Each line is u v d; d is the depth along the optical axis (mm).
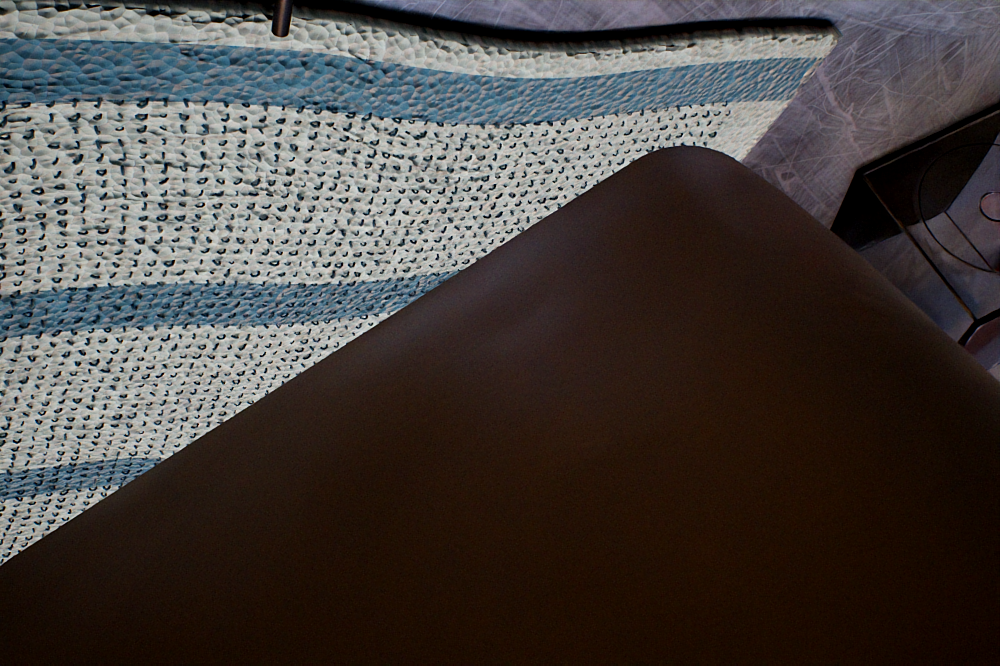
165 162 245
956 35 382
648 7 287
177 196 256
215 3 216
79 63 210
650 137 334
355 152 273
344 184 282
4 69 202
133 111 227
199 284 288
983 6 373
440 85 265
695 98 326
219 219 270
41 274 256
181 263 277
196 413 341
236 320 310
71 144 227
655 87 310
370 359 54
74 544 62
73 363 290
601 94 300
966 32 383
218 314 303
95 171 236
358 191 286
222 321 307
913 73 390
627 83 302
